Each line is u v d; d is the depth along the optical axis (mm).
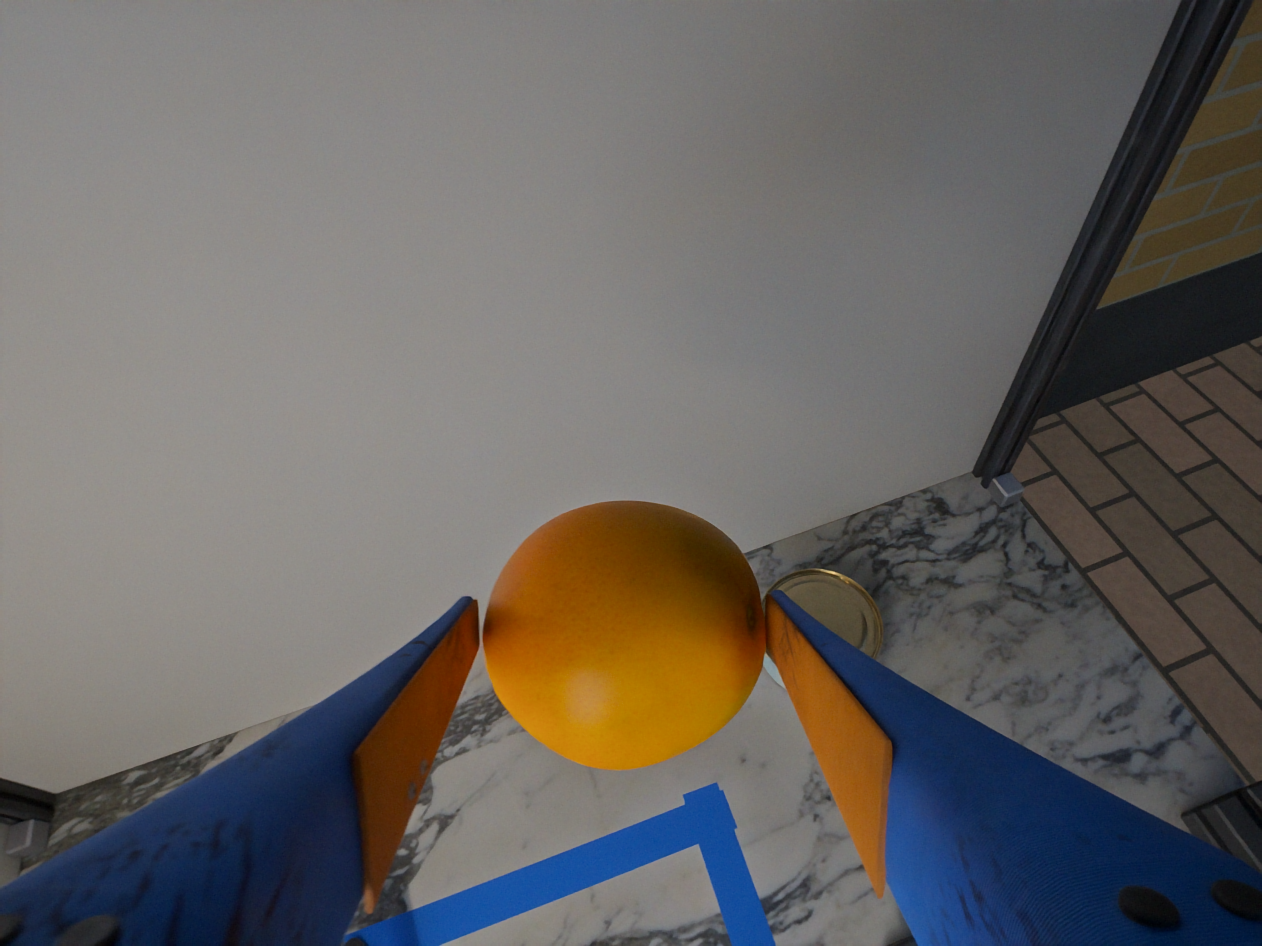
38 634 374
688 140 278
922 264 376
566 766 485
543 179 271
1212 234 1165
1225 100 934
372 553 414
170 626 405
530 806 472
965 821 76
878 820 95
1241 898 58
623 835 454
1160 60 317
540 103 249
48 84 199
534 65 239
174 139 220
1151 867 63
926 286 391
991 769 82
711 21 246
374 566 424
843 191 322
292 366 299
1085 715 465
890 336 415
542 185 273
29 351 256
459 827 469
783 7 250
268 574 398
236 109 220
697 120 273
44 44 192
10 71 193
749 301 356
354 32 214
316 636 462
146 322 263
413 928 436
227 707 495
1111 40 304
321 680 507
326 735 93
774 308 366
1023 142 333
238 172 234
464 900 442
